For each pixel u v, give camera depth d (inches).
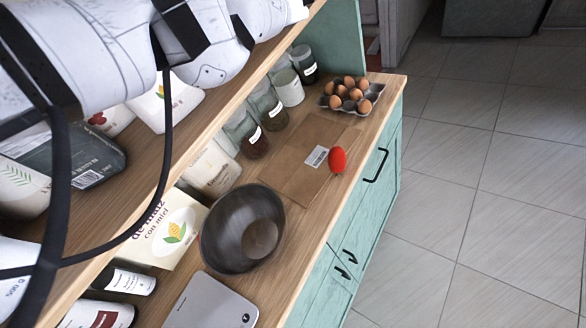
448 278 48.03
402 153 66.33
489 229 50.45
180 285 25.67
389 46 80.10
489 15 73.45
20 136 5.68
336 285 35.53
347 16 28.82
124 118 19.10
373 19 95.30
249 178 30.93
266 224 26.47
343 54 33.60
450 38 85.47
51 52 5.25
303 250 23.71
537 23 77.11
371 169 32.39
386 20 73.48
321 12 30.11
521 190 52.61
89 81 5.88
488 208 52.64
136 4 6.47
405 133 69.57
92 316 21.18
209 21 8.16
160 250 25.06
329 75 37.50
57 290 12.36
